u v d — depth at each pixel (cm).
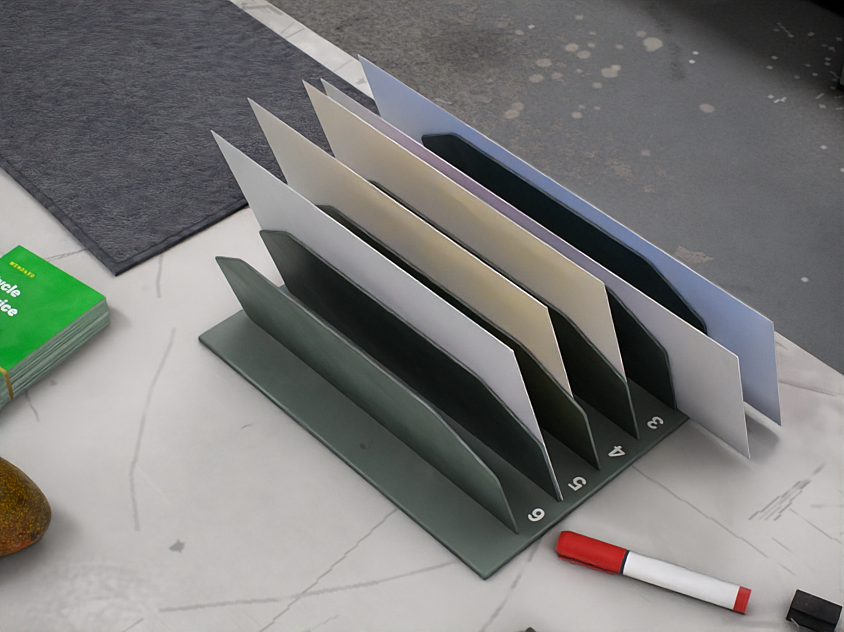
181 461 121.6
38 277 131.1
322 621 111.7
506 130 279.0
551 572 114.8
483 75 290.0
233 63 156.1
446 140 131.6
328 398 125.5
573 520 118.1
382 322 118.8
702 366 115.2
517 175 126.1
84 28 159.9
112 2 163.2
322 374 126.3
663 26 301.3
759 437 123.9
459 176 123.6
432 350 114.2
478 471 111.2
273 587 113.7
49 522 115.5
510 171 126.4
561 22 301.8
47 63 155.8
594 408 125.0
